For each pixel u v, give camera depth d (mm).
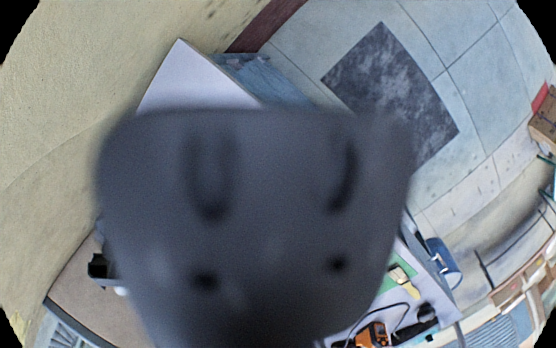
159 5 159
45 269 251
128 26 147
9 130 77
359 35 801
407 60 823
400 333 571
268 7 458
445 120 941
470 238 1362
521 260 1521
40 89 94
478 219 1257
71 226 315
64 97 132
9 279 117
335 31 805
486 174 1064
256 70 450
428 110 931
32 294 205
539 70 578
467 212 1234
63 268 358
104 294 405
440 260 540
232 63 347
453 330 2145
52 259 274
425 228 1335
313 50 862
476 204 1191
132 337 389
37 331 235
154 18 171
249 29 504
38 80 86
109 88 198
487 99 829
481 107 862
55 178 189
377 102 951
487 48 679
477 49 703
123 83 219
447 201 1203
